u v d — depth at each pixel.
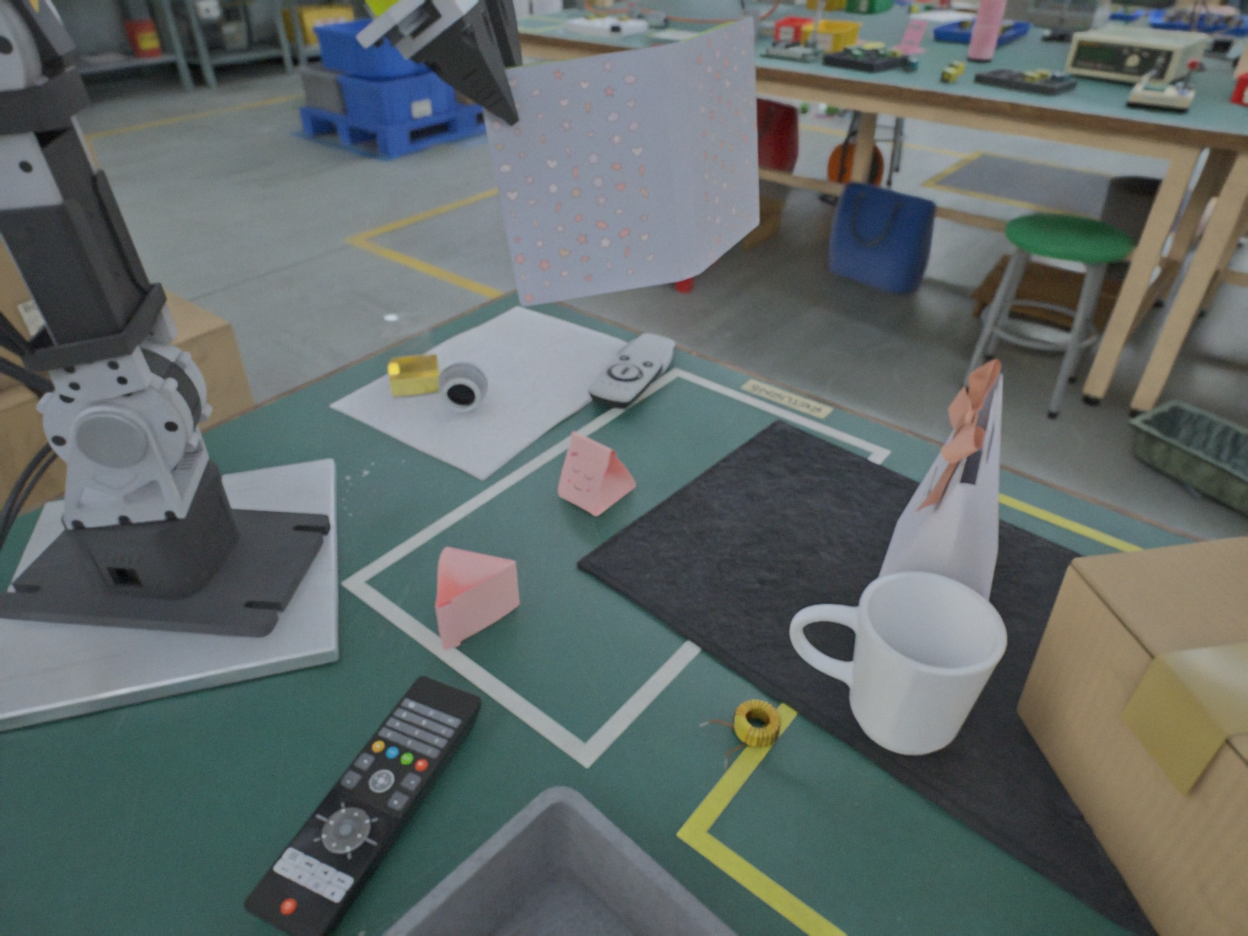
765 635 0.605
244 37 5.903
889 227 2.780
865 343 2.589
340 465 0.784
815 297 2.868
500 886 0.426
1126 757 0.447
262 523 0.675
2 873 0.465
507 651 0.598
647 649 0.599
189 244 3.273
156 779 0.514
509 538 0.699
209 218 3.518
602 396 0.852
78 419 0.521
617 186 0.506
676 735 0.540
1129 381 2.397
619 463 0.722
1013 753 0.524
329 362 2.489
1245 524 1.873
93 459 0.535
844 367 2.464
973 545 0.565
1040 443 2.138
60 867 0.468
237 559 0.640
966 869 0.467
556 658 0.592
